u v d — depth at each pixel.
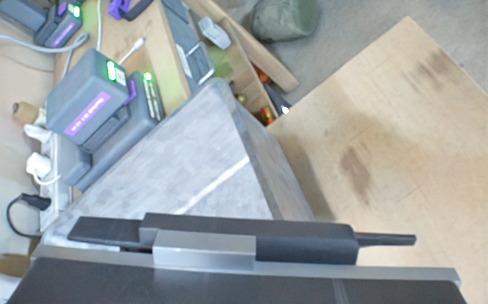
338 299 0.086
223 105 0.432
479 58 1.285
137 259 0.096
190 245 0.093
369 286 0.089
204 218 0.103
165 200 0.509
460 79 0.367
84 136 0.589
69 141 0.639
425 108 0.379
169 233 0.097
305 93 1.695
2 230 0.640
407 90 0.398
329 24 1.760
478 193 0.321
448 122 0.360
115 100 0.560
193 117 0.433
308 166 0.437
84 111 0.557
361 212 0.380
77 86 0.541
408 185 0.362
